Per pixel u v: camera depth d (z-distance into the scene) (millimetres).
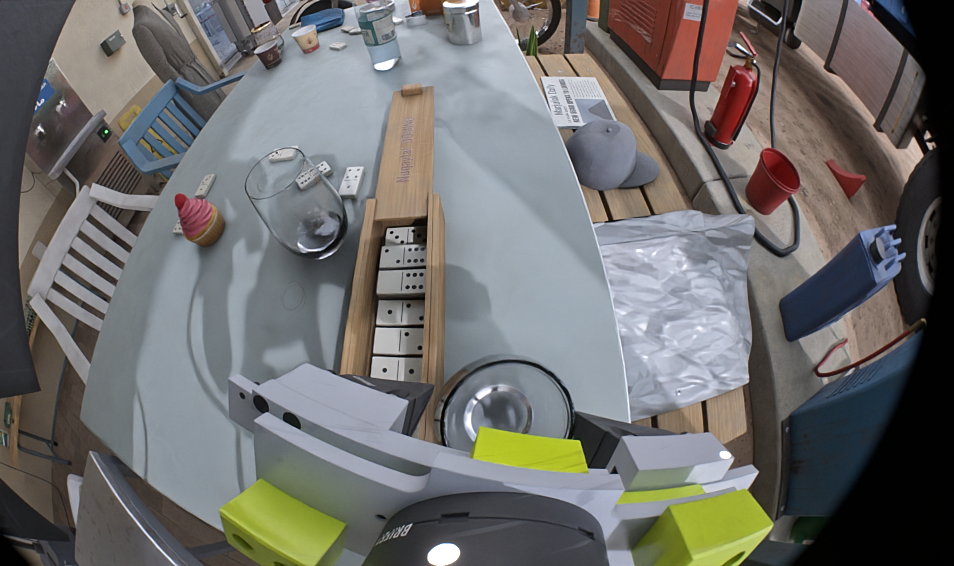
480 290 274
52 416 770
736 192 808
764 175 651
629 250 499
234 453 205
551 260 275
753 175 730
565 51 1343
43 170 1003
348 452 66
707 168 912
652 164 632
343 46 702
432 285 238
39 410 686
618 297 493
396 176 324
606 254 512
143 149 853
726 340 353
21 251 925
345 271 316
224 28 2981
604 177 623
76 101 1220
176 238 411
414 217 289
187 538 494
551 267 271
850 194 554
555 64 1013
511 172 352
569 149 689
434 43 612
